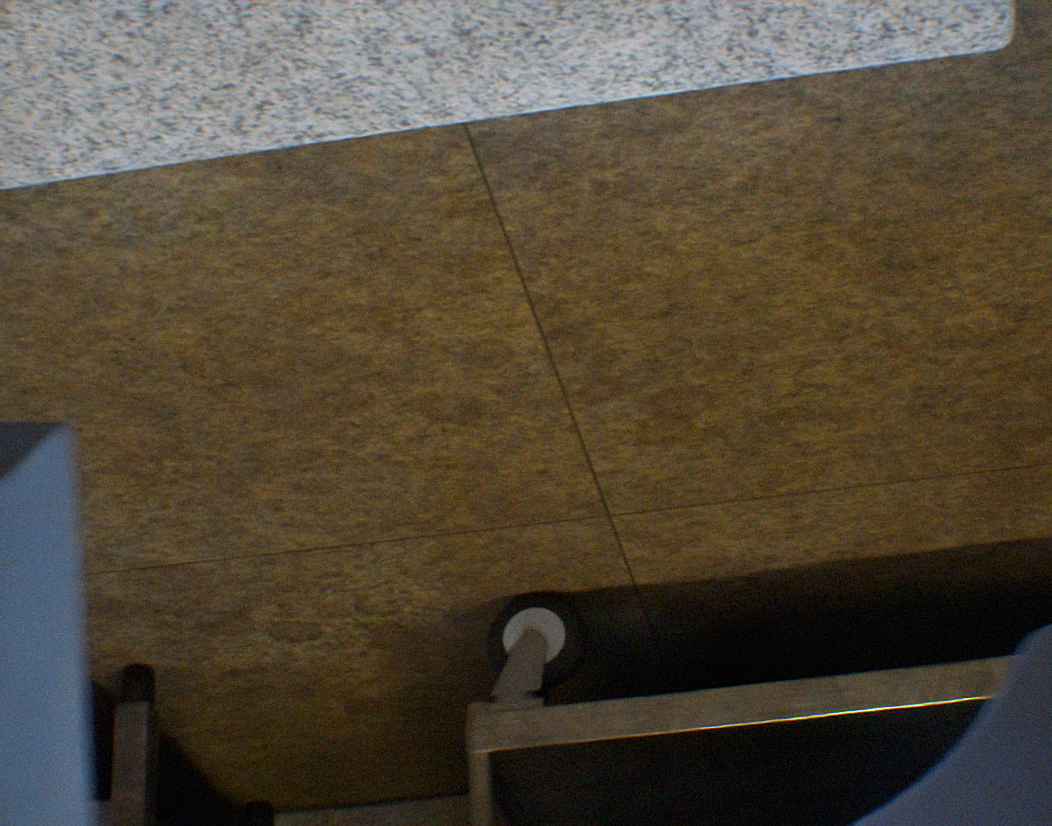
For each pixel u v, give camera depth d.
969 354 1.946
